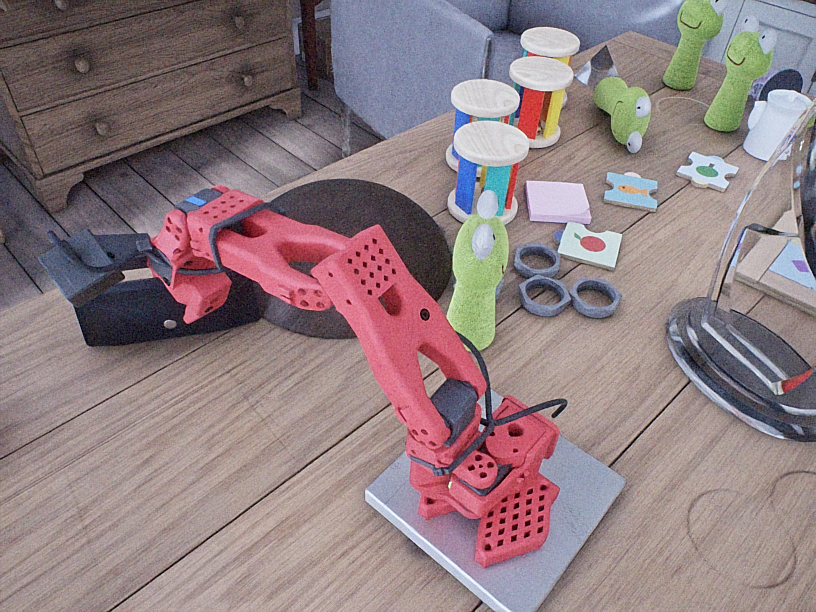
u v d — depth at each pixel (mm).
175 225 470
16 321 665
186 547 501
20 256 1861
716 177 903
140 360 634
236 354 644
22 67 1746
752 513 541
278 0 2182
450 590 486
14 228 1951
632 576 498
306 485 544
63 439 566
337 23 1829
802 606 487
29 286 1773
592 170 916
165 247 487
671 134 1000
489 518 490
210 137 2373
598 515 514
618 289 737
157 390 608
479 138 767
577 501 523
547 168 915
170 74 2051
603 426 599
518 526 486
